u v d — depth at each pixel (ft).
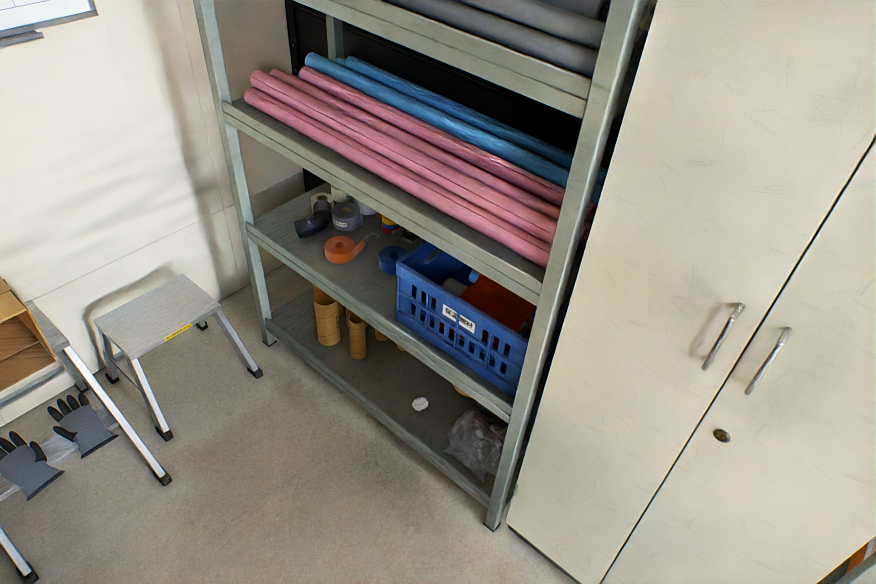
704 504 3.822
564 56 3.126
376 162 4.626
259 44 6.556
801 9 2.205
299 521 5.884
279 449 6.443
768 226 2.679
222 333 7.583
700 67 2.536
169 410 6.712
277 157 7.537
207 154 6.734
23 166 5.340
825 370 2.839
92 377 5.470
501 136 4.964
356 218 6.284
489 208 4.153
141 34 5.559
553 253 3.571
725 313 3.040
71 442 5.447
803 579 3.585
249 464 6.294
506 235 4.077
